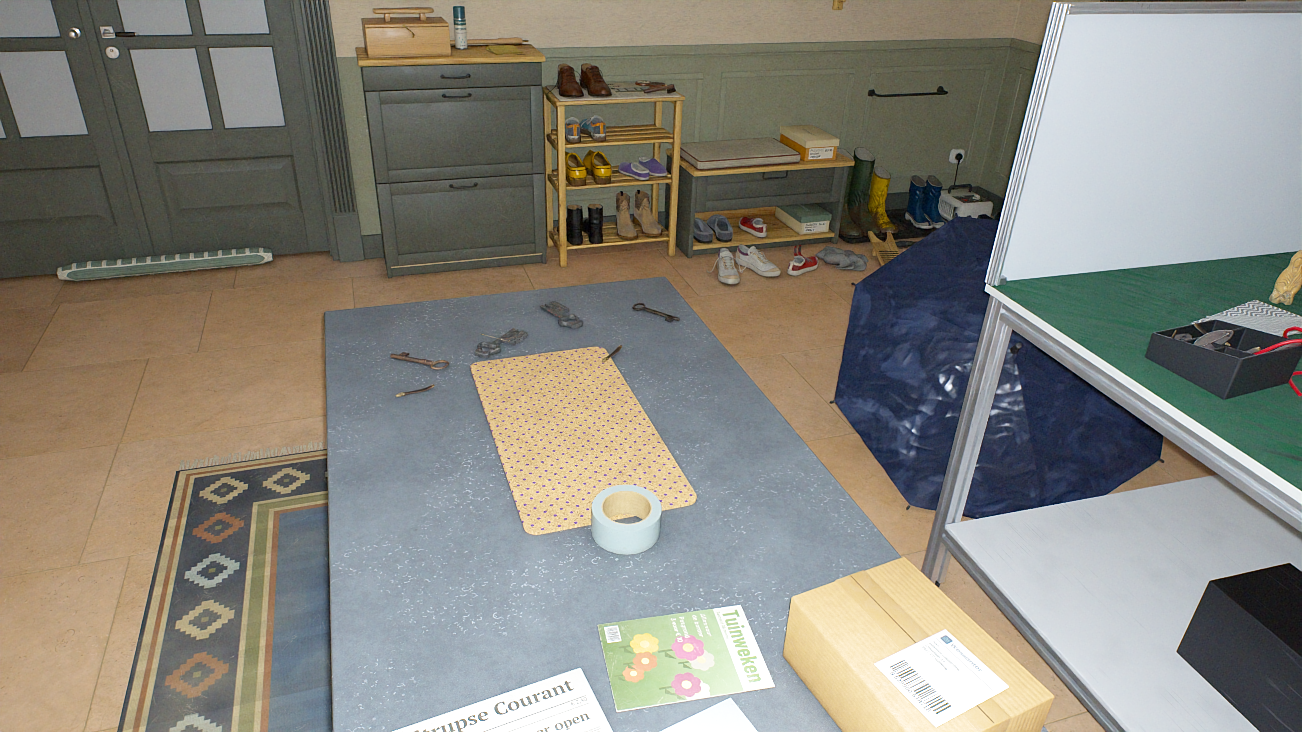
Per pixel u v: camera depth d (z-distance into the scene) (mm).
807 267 4321
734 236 4557
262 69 3876
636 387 1785
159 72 3757
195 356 3399
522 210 4131
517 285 4079
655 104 4342
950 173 5167
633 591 1278
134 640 2161
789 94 4596
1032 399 2545
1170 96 1897
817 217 4594
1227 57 1890
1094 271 2083
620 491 1398
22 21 3522
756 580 1307
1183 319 1868
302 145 4064
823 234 4632
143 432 2940
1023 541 2240
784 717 1095
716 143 4443
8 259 3905
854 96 4722
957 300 2685
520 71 3815
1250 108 1978
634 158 4495
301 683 2059
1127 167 1959
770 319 3855
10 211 3820
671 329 2019
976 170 5216
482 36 3979
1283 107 2004
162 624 2202
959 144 5088
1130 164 1957
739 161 4239
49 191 3831
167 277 4027
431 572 1298
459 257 4138
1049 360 2546
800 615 1114
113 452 2837
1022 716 987
